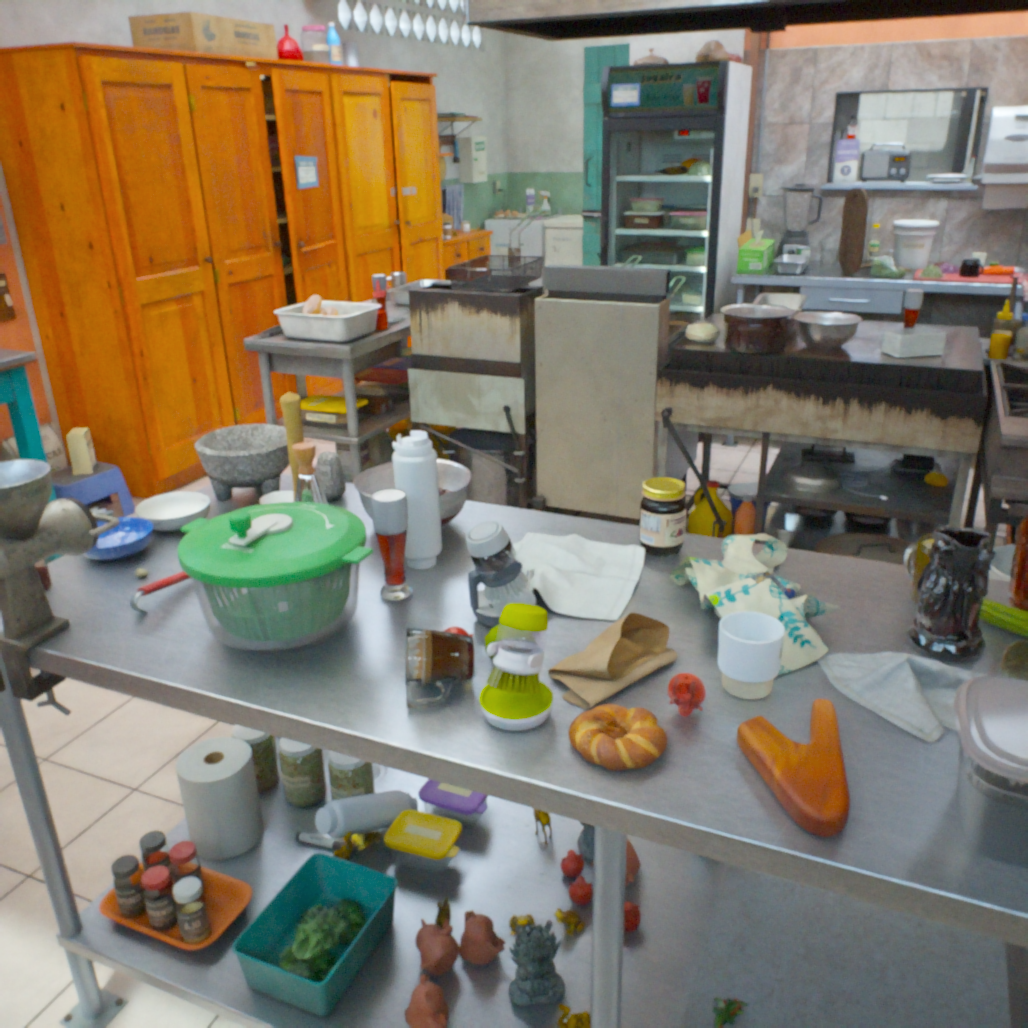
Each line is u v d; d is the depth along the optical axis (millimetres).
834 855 935
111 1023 1785
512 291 3475
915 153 8011
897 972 1597
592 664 1206
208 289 4418
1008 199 4496
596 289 3233
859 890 925
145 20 4232
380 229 5735
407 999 1569
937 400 2765
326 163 5122
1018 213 4517
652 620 1283
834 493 3090
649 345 3136
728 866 1835
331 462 1834
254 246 4680
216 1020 1787
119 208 3873
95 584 1538
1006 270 4263
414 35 6873
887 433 2858
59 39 4148
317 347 3245
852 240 4431
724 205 4565
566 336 3247
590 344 3221
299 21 5618
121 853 2209
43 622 1387
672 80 4306
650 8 2873
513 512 1789
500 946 1623
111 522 1423
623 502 3395
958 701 980
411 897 1778
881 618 1379
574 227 7776
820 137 4745
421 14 6929
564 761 1083
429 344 3458
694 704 1147
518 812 1993
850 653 1290
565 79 8054
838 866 925
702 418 3082
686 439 3744
